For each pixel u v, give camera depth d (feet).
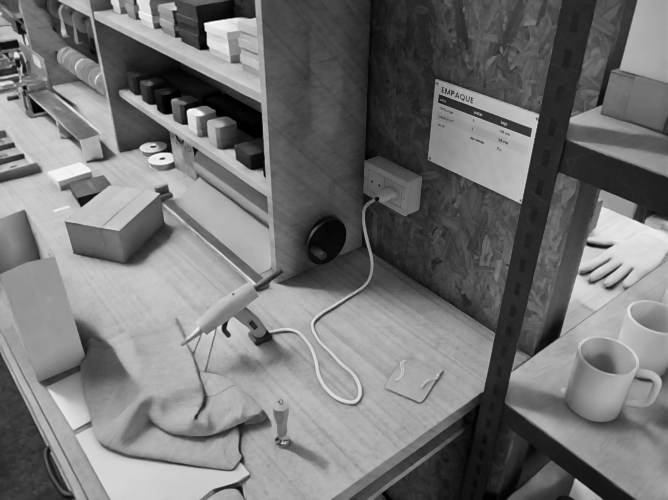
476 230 3.508
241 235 4.478
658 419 2.905
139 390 3.210
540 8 2.717
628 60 2.285
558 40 2.104
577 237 3.159
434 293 3.978
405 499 5.302
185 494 2.716
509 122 3.045
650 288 3.770
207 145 4.479
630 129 2.296
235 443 2.944
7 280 2.949
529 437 2.939
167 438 2.954
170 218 4.747
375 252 4.373
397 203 3.773
